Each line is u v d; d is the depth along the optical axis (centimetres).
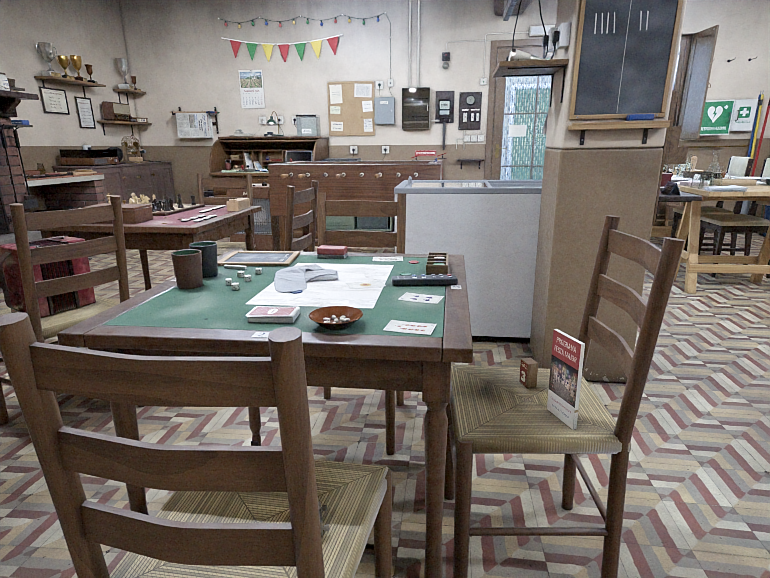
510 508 159.3
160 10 626.4
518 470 177.4
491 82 599.7
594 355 237.6
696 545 145.7
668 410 216.3
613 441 114.7
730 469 178.6
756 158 575.4
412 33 597.4
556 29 228.5
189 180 680.5
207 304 117.5
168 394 57.0
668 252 102.6
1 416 210.2
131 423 110.9
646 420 208.7
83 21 572.2
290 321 104.8
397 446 191.5
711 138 588.9
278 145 632.7
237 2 612.6
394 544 145.6
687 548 144.7
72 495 68.5
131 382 57.2
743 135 584.3
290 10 607.5
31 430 63.8
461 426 119.4
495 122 612.3
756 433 200.1
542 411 126.5
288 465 58.9
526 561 139.8
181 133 646.6
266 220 457.8
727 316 329.1
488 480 172.3
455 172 634.0
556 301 232.9
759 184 379.4
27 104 500.4
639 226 219.5
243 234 464.8
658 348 279.7
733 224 406.2
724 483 171.5
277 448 60.5
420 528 151.4
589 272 227.4
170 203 270.9
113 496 167.2
